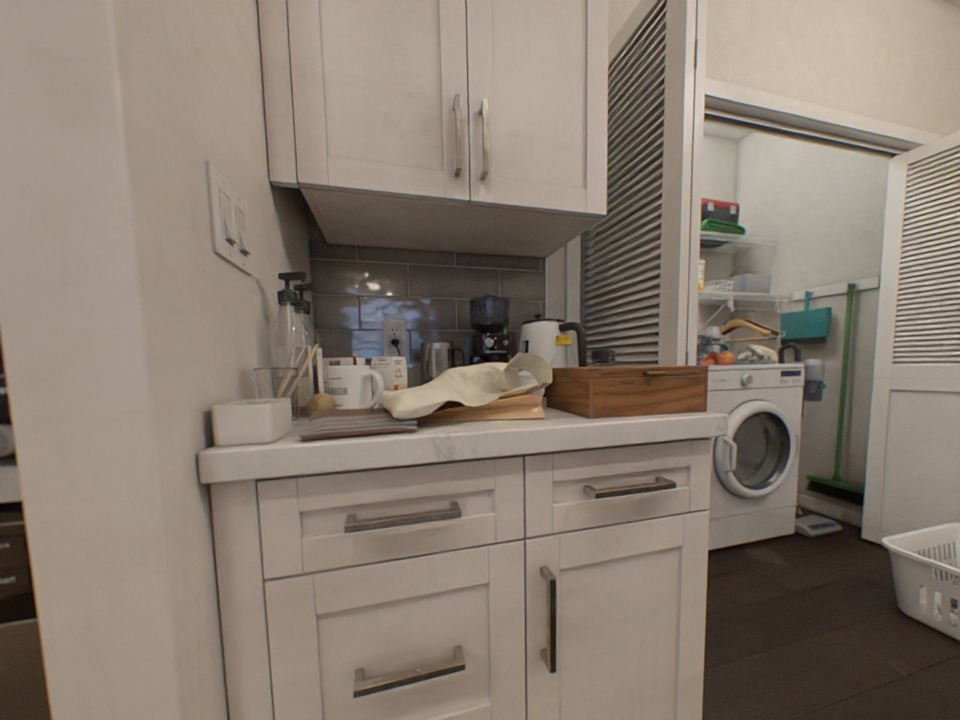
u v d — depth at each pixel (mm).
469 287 1085
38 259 277
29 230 274
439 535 465
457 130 690
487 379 693
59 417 288
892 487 1678
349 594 440
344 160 670
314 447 399
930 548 1368
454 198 730
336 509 433
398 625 465
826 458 2076
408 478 448
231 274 474
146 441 305
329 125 664
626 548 546
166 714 325
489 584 489
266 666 422
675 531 569
